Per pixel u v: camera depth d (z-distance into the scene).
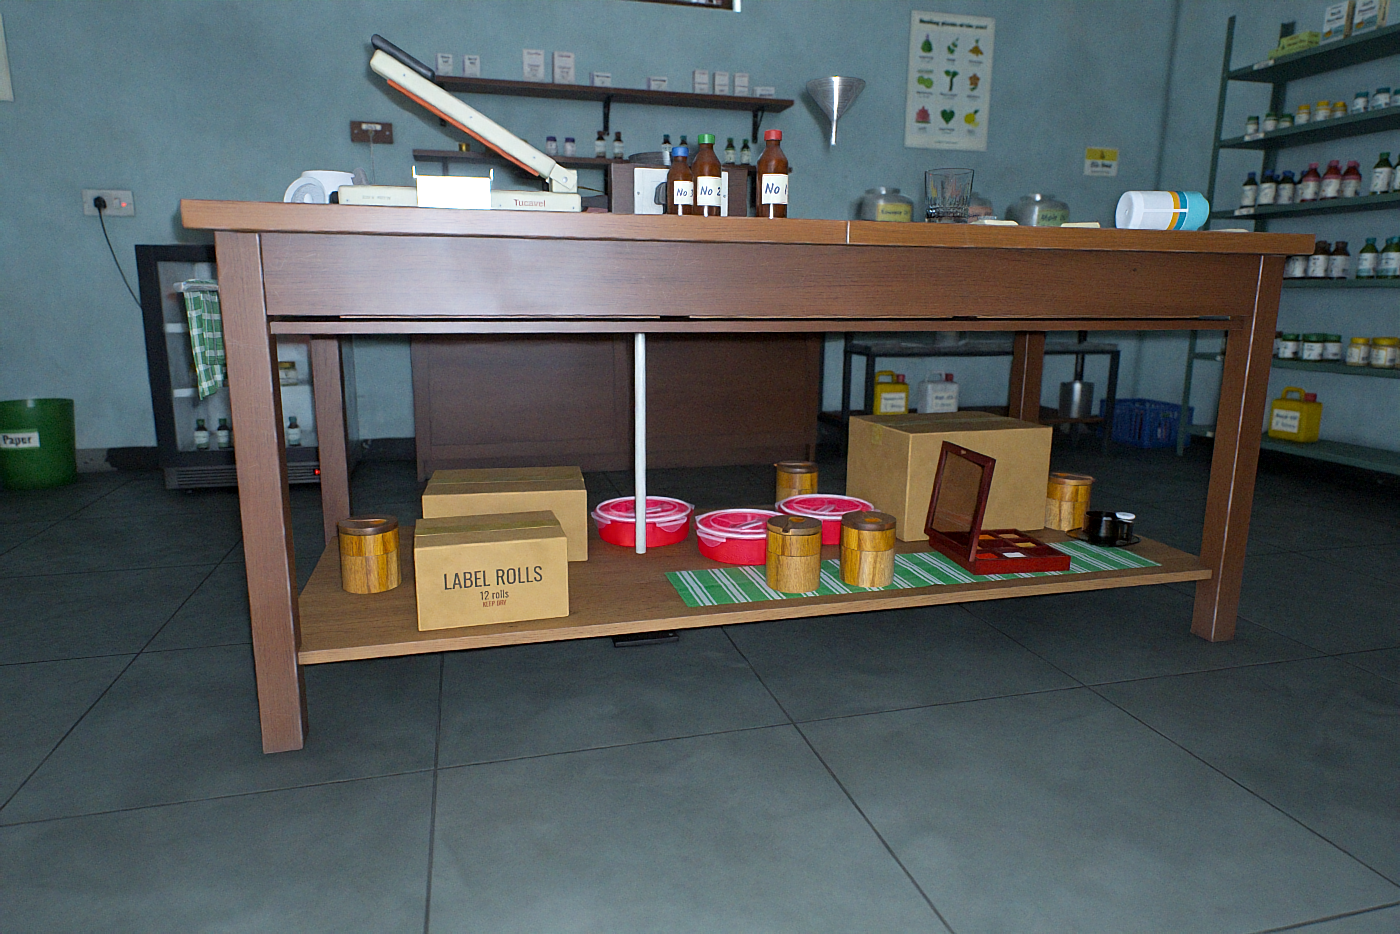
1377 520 2.881
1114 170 4.387
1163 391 4.487
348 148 3.473
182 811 1.232
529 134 3.639
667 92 3.578
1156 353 4.522
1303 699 1.602
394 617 1.537
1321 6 3.598
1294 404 3.546
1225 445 1.802
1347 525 2.815
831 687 1.631
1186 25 4.258
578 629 1.502
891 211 3.778
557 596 1.533
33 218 3.246
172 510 2.877
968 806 1.258
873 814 1.236
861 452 2.201
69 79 3.194
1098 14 4.206
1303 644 1.854
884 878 1.102
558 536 1.520
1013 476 2.088
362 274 1.290
